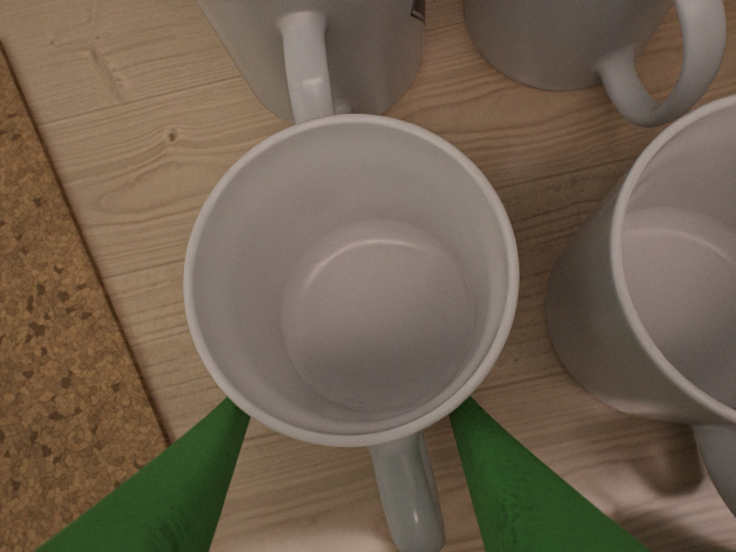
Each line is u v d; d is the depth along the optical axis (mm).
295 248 224
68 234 260
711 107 150
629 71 233
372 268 241
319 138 166
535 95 257
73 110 276
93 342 250
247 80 243
